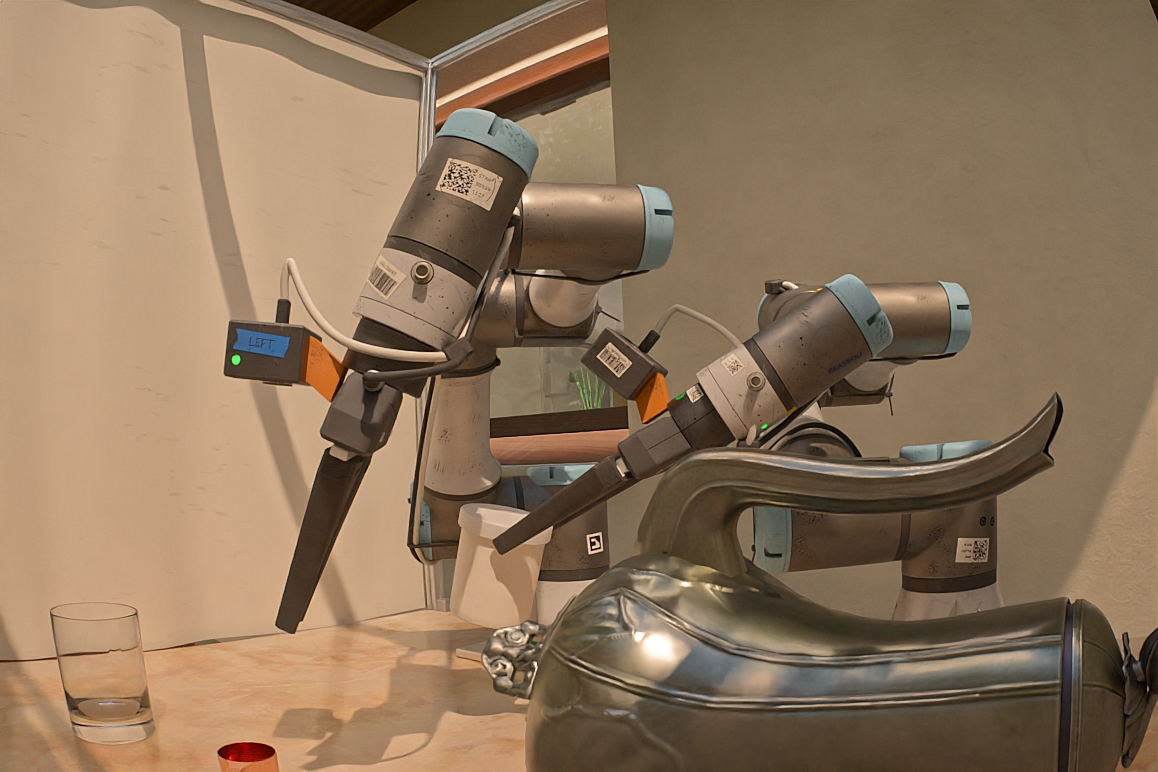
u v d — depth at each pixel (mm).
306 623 954
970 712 195
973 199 1213
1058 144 1117
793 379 532
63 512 700
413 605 1125
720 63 1523
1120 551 1023
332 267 1067
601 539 842
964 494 232
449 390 743
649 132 1617
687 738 229
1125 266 1046
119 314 778
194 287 884
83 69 734
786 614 262
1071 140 1102
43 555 668
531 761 246
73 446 718
